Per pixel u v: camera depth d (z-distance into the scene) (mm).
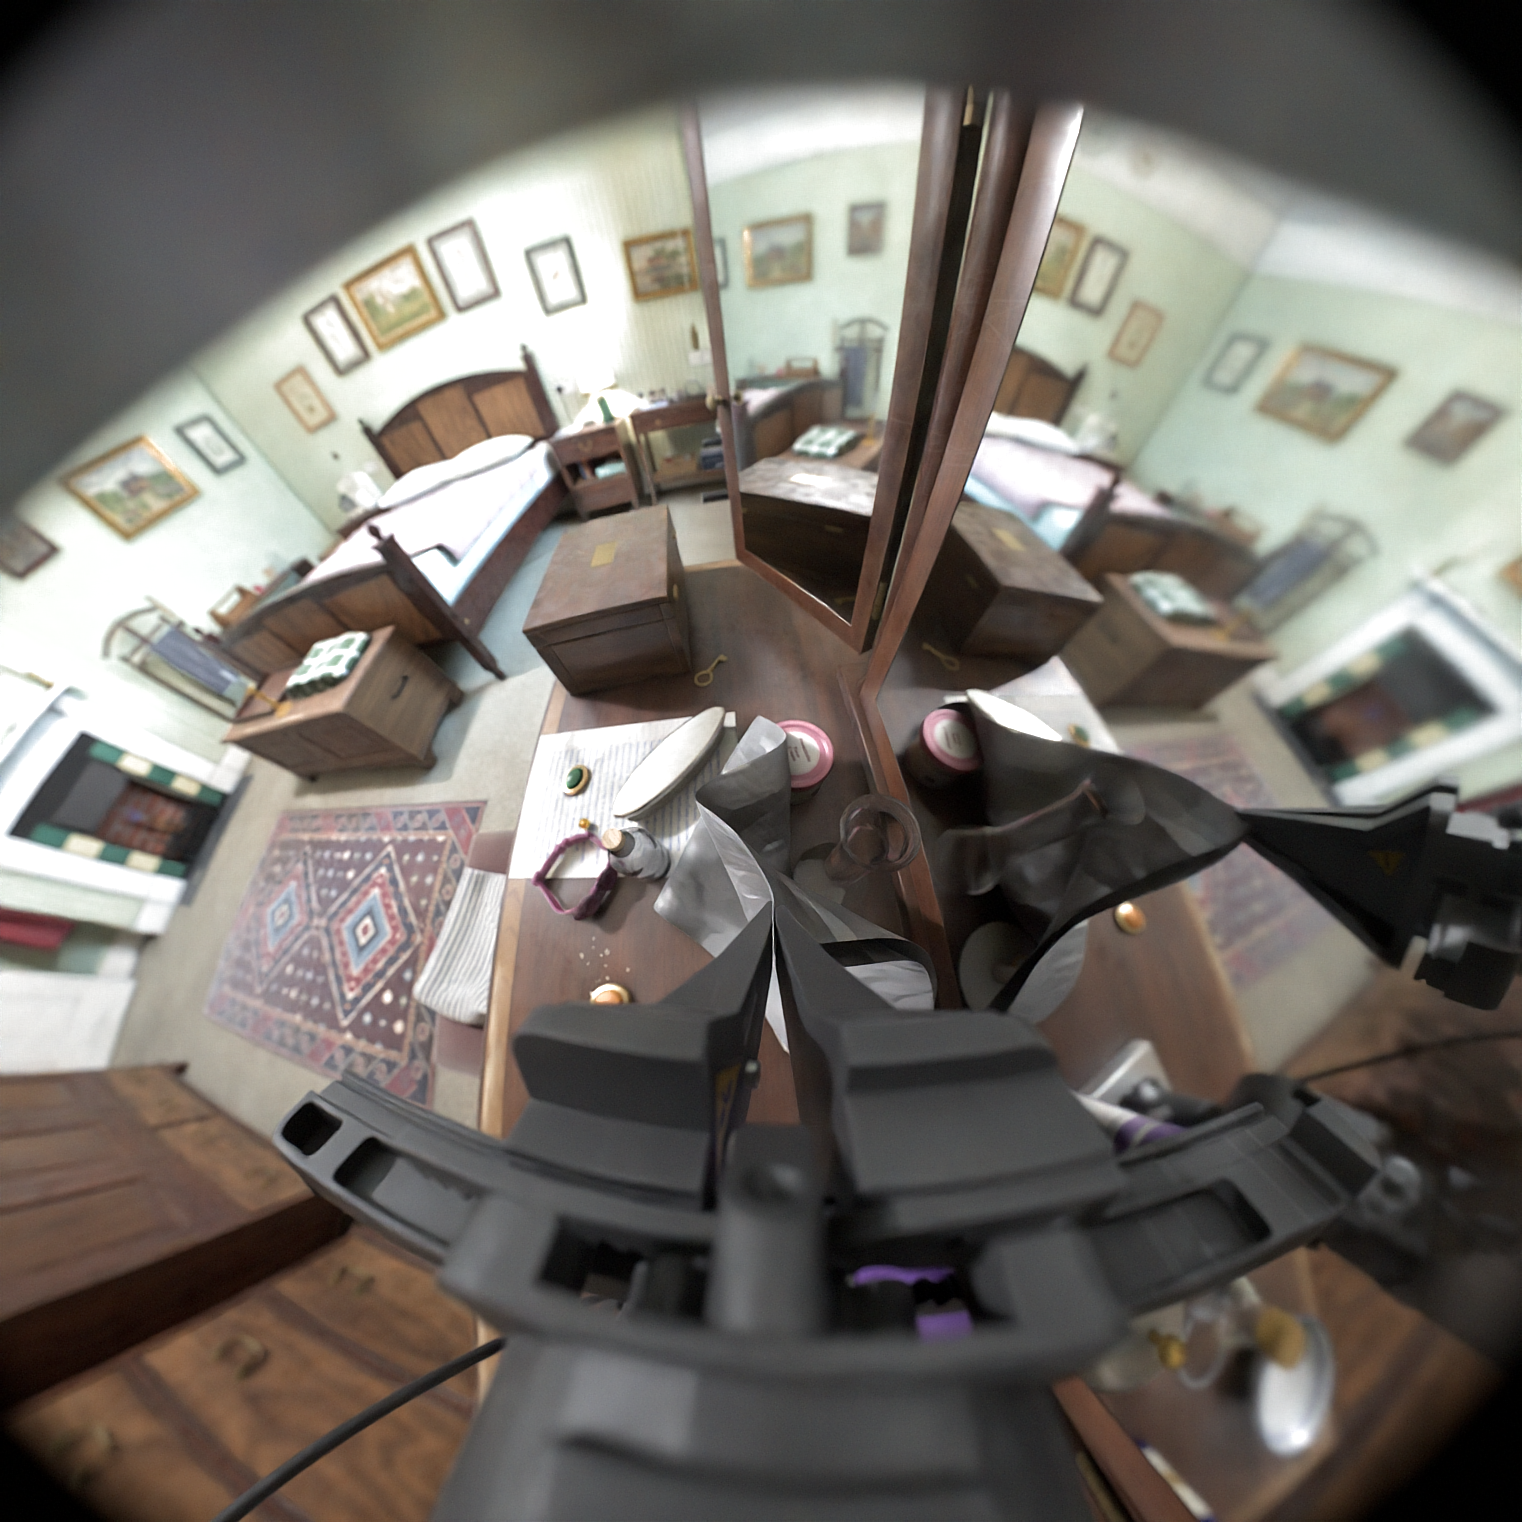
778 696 400
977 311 98
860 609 304
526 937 285
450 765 1363
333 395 1539
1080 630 98
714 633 470
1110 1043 80
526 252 1197
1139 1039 70
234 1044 731
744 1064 60
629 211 1123
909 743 244
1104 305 54
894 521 221
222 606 1567
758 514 362
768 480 313
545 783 371
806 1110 55
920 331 125
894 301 125
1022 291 74
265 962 915
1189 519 56
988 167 57
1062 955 108
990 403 110
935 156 64
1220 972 52
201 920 1025
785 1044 206
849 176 91
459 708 1549
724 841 183
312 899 1063
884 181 85
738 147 107
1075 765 106
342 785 1388
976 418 119
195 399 1083
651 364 1883
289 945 956
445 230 995
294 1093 667
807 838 311
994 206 66
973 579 152
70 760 679
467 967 504
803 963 72
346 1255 345
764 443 284
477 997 459
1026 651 125
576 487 2223
